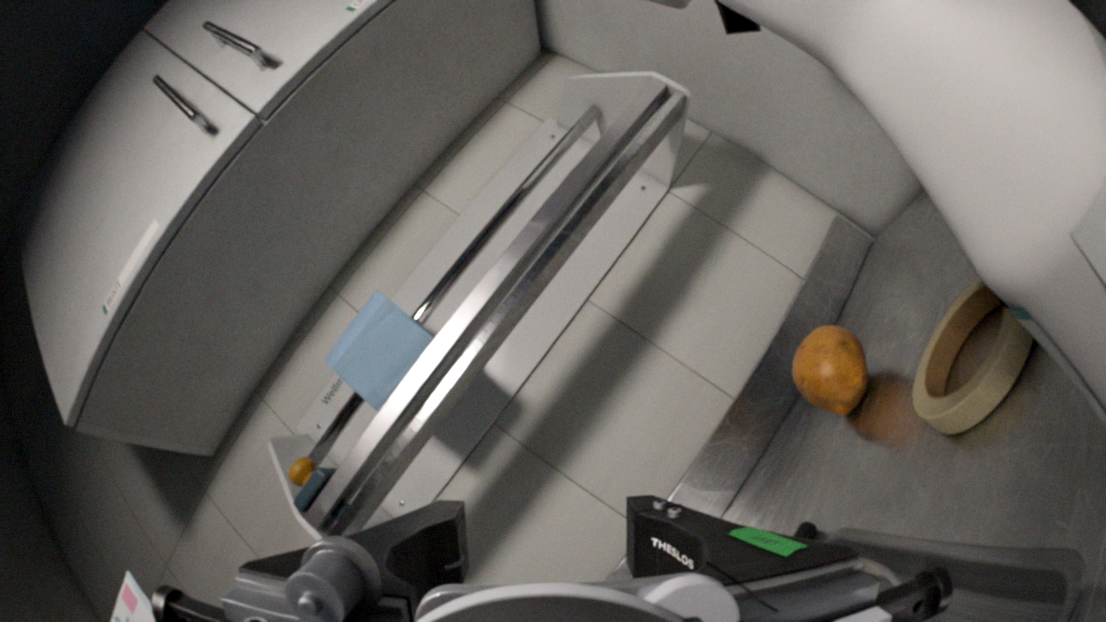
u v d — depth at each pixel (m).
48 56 0.738
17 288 0.813
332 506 0.420
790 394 0.618
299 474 0.432
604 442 0.632
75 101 0.972
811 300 0.653
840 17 0.073
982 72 0.054
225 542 0.605
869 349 0.451
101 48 0.957
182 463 0.645
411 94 0.629
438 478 0.623
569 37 0.762
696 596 0.067
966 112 0.061
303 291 0.671
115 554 0.589
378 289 0.713
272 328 0.649
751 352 0.654
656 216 0.720
